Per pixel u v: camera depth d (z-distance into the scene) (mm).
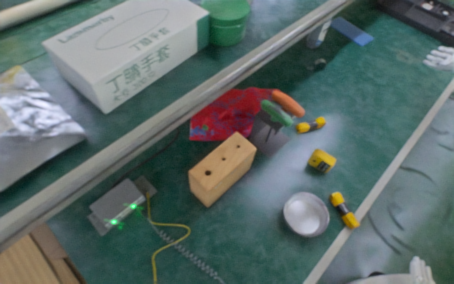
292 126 849
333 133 844
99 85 368
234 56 496
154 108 422
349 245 1451
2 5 538
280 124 689
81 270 605
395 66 1029
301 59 1018
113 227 658
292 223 676
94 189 706
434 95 958
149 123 419
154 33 417
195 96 466
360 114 892
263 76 959
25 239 670
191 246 645
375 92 949
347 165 786
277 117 667
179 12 450
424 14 1220
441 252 1458
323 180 756
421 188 1656
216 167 632
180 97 437
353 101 921
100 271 606
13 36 492
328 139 831
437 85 987
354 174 772
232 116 853
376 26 1160
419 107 924
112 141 387
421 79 999
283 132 835
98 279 598
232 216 689
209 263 628
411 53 1076
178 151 780
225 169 630
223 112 860
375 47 1083
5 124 358
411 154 1785
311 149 808
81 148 378
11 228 344
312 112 884
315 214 692
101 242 639
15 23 500
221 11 472
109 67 374
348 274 1374
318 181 754
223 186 668
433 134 1884
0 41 483
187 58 486
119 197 657
